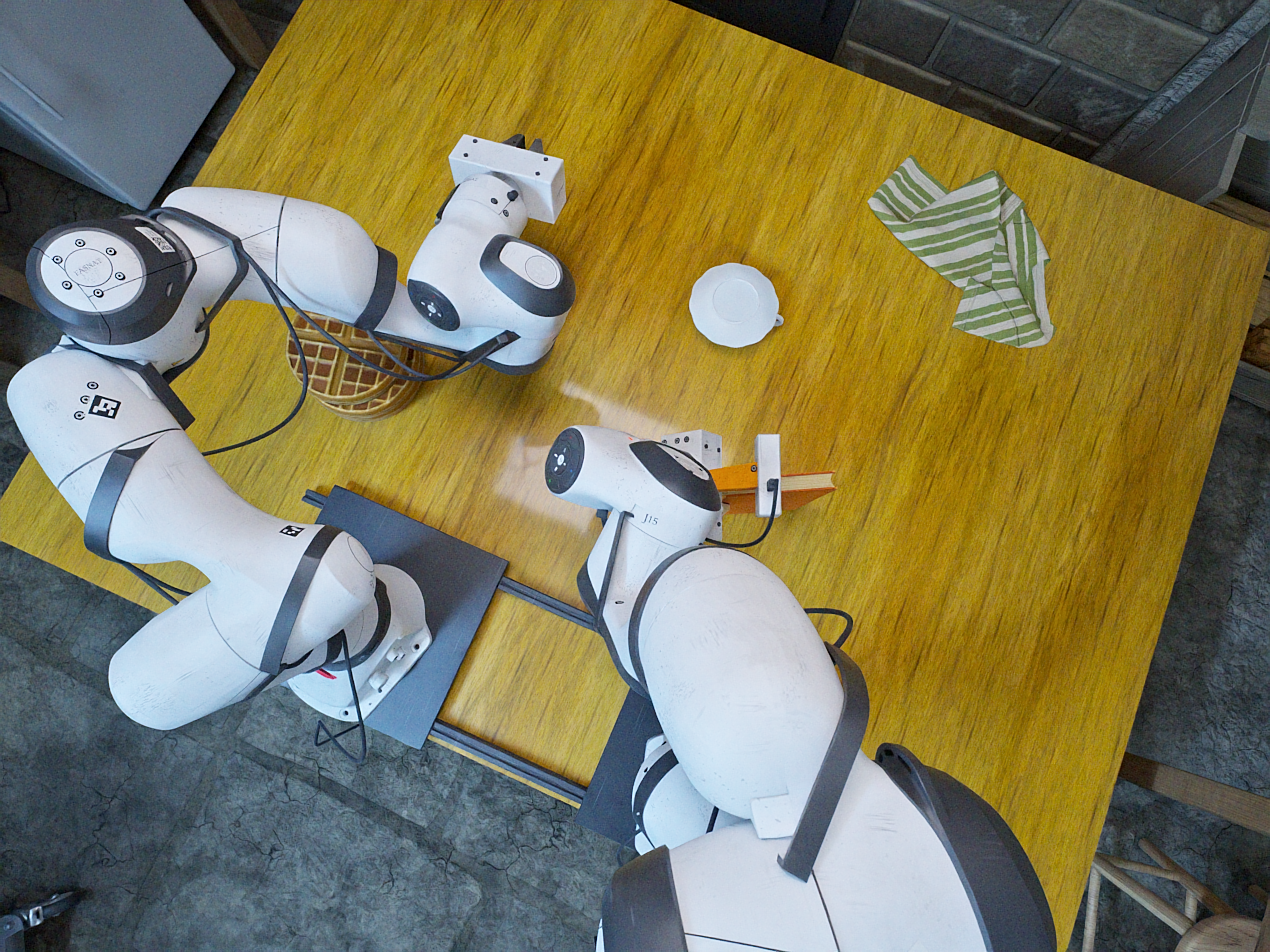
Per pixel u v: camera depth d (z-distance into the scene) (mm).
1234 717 1718
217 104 1978
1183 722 1715
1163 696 1726
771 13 1848
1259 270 1133
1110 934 1631
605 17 1201
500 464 1061
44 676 1699
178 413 657
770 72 1186
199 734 1683
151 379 636
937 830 313
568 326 1101
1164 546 1051
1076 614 1032
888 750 371
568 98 1172
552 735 993
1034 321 1087
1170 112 1609
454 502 1050
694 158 1155
